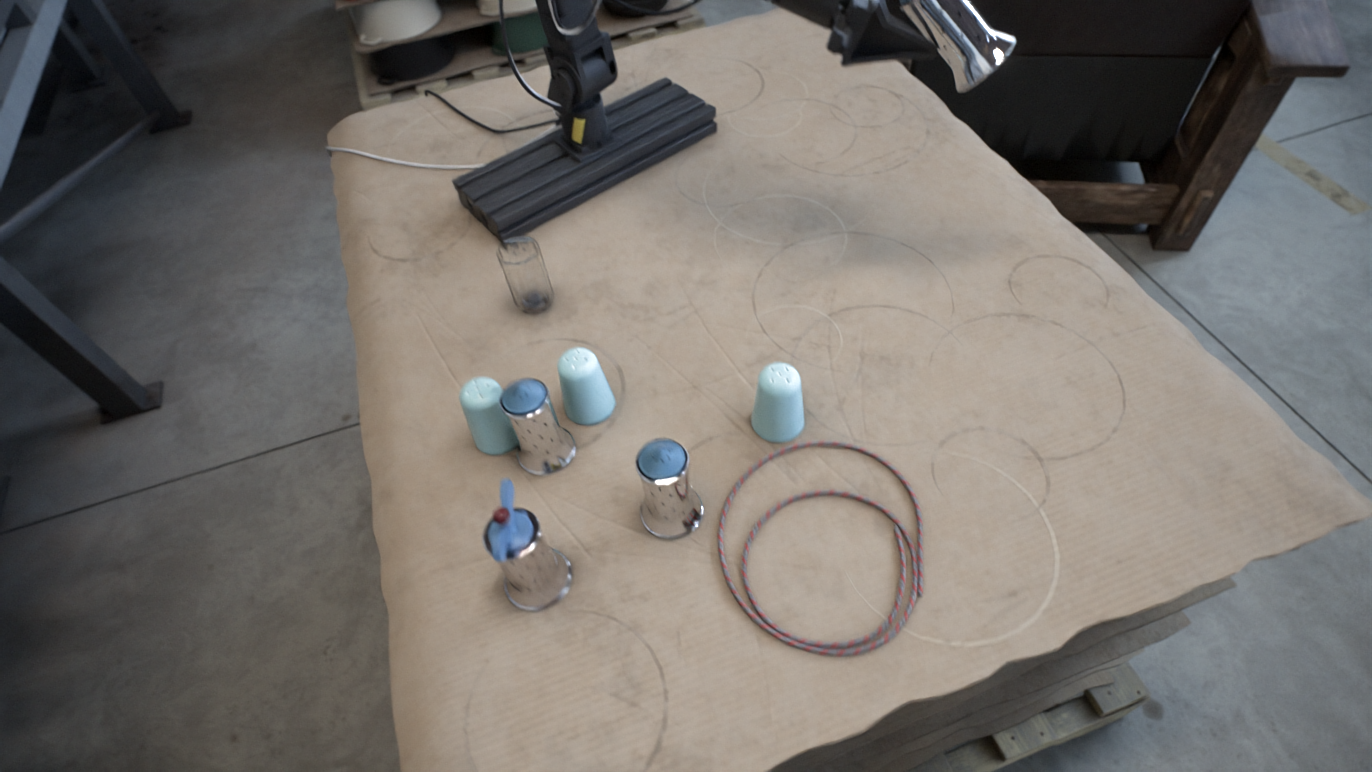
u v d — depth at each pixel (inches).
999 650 24.81
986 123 74.40
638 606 26.48
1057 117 72.90
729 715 24.09
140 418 72.76
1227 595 55.75
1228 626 54.39
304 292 82.16
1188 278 75.19
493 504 29.37
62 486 68.45
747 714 24.07
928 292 34.76
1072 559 26.52
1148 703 51.61
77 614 60.68
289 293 82.21
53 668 58.06
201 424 71.82
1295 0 62.80
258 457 69.04
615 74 37.28
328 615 59.27
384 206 41.24
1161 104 70.37
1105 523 27.27
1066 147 75.21
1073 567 26.34
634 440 30.78
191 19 124.09
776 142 42.53
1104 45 66.74
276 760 52.94
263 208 91.77
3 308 60.65
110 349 78.72
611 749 23.69
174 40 119.95
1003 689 37.29
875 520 27.92
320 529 64.03
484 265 37.81
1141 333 32.50
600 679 25.03
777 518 28.22
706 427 30.95
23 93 70.68
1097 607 25.45
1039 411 30.39
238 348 77.63
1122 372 31.31
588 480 29.76
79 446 71.14
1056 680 37.40
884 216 38.15
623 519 28.61
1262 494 27.57
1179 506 27.49
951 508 28.02
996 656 24.70
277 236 88.32
